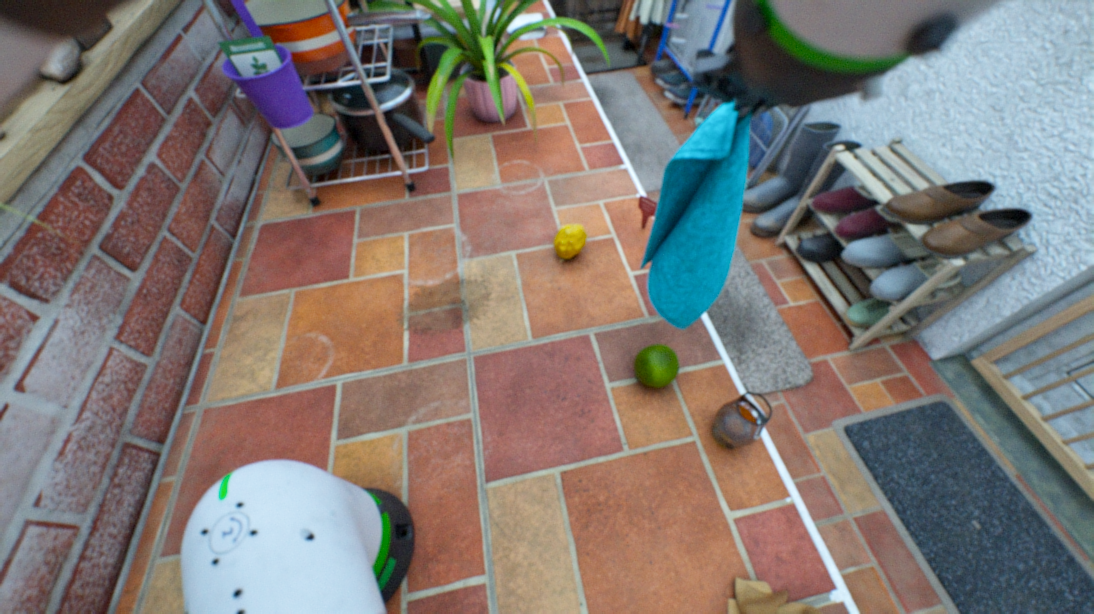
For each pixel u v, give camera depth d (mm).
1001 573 1019
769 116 1756
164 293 679
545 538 553
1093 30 890
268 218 933
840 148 1300
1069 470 1097
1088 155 930
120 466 558
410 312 773
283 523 352
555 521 565
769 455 610
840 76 194
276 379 699
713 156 405
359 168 1034
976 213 1038
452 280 817
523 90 964
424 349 727
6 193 477
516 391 677
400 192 976
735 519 562
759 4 181
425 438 635
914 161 1274
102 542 518
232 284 822
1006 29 1033
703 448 619
